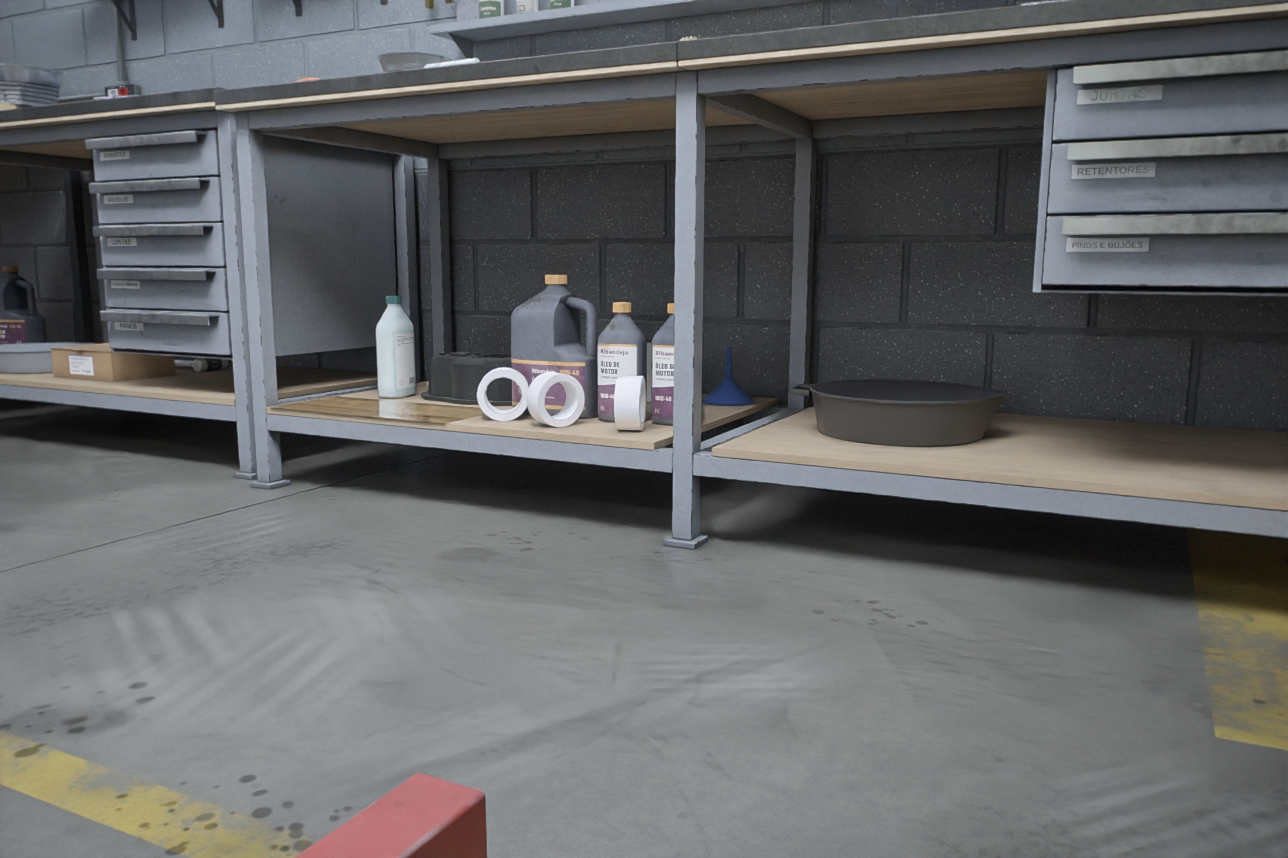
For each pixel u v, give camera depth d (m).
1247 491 1.450
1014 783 0.998
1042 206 1.498
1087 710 1.163
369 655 1.318
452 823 0.641
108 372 2.731
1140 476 1.551
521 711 1.155
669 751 1.061
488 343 2.835
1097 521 2.030
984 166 2.175
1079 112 1.444
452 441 2.043
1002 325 2.207
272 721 1.127
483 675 1.256
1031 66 1.459
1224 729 1.116
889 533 1.932
